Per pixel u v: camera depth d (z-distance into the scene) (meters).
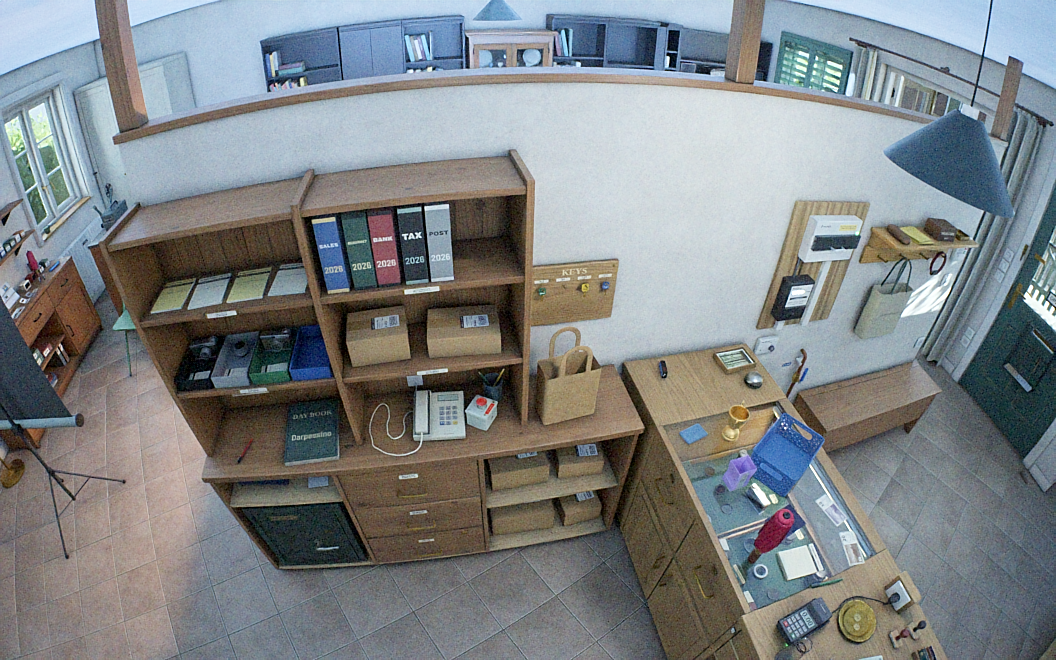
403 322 1.631
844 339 2.439
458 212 1.580
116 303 3.481
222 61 4.269
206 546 2.225
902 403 2.481
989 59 2.308
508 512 2.272
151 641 1.719
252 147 1.309
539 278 1.781
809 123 1.594
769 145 1.630
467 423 1.872
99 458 2.579
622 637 1.975
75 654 1.510
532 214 1.345
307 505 1.841
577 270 1.790
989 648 1.484
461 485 1.883
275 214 1.195
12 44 1.163
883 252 2.062
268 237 1.488
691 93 1.468
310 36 4.140
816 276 2.062
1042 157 2.083
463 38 4.486
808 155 1.681
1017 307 2.540
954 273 2.349
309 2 4.148
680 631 1.671
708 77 1.488
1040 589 1.623
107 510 2.281
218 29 4.046
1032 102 2.036
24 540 1.942
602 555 2.331
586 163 1.566
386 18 4.444
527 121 1.446
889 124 1.641
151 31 3.804
